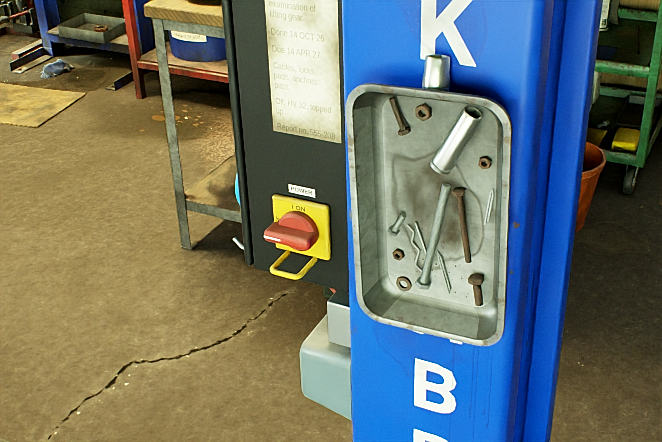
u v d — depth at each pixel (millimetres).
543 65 790
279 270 963
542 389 1204
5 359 2822
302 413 2576
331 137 909
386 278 931
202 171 3832
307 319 2944
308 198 959
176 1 2895
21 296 3105
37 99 4522
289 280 3134
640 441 2443
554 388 1217
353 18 824
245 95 933
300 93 901
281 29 877
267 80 912
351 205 869
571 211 1065
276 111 925
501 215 801
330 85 882
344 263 979
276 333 2888
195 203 3205
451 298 907
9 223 3520
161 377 2727
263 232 1010
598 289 3032
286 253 991
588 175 3174
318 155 927
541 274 1122
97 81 4710
